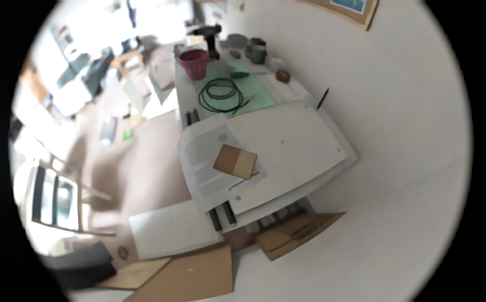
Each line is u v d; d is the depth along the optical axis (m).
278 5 0.555
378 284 0.080
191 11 1.770
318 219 0.664
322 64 0.518
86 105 1.628
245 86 0.624
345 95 0.471
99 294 0.178
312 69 0.587
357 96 0.418
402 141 0.280
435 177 0.144
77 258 0.241
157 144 1.275
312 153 0.443
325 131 0.493
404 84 0.222
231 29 1.250
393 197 0.302
